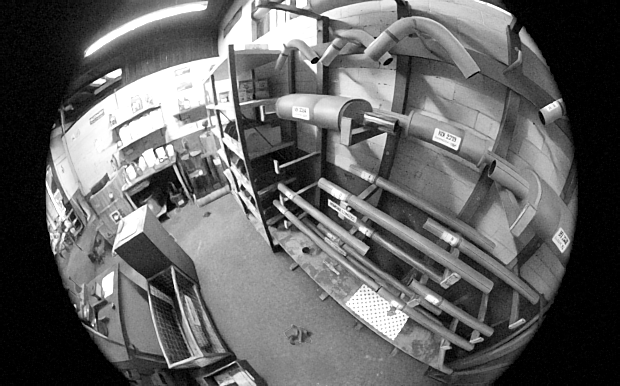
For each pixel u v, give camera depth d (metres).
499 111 0.231
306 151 1.192
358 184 0.939
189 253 1.547
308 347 0.881
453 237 0.387
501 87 0.179
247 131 1.069
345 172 0.981
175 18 0.714
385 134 0.670
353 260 1.110
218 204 2.331
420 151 0.572
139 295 0.547
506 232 0.307
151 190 1.885
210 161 2.309
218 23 1.388
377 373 0.606
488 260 0.275
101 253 0.929
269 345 0.874
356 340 0.910
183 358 0.424
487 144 0.259
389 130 0.387
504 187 0.191
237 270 1.468
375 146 0.741
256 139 1.009
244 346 0.829
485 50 0.150
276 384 0.562
